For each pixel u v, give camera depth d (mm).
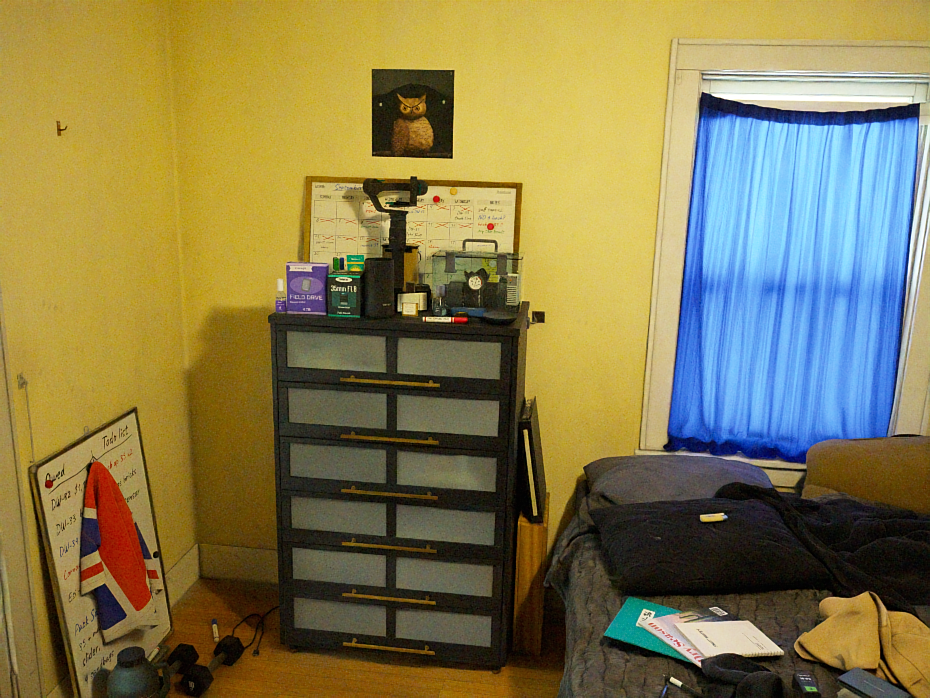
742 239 2891
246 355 3265
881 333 2934
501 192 2972
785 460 3051
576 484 3208
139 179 2881
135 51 2809
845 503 2588
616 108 2867
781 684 1744
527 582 2964
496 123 2932
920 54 2689
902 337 2961
